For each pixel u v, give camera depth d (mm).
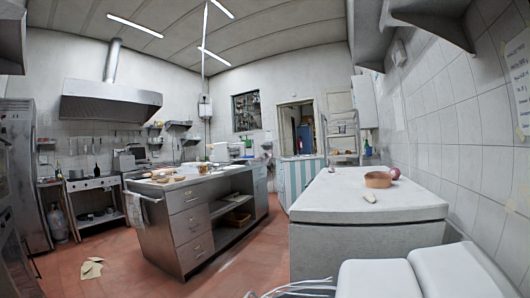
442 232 362
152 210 1251
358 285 274
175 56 3450
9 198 303
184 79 4124
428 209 395
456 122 385
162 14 2038
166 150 3649
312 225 588
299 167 2562
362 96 1881
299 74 3763
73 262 1001
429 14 254
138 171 2444
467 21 167
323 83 3542
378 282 262
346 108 3232
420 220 409
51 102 1401
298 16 2523
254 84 4287
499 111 155
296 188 2568
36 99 1132
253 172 2336
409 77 757
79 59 1733
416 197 490
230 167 2028
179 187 1262
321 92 3406
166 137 3658
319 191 800
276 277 1273
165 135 3634
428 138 640
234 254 1680
